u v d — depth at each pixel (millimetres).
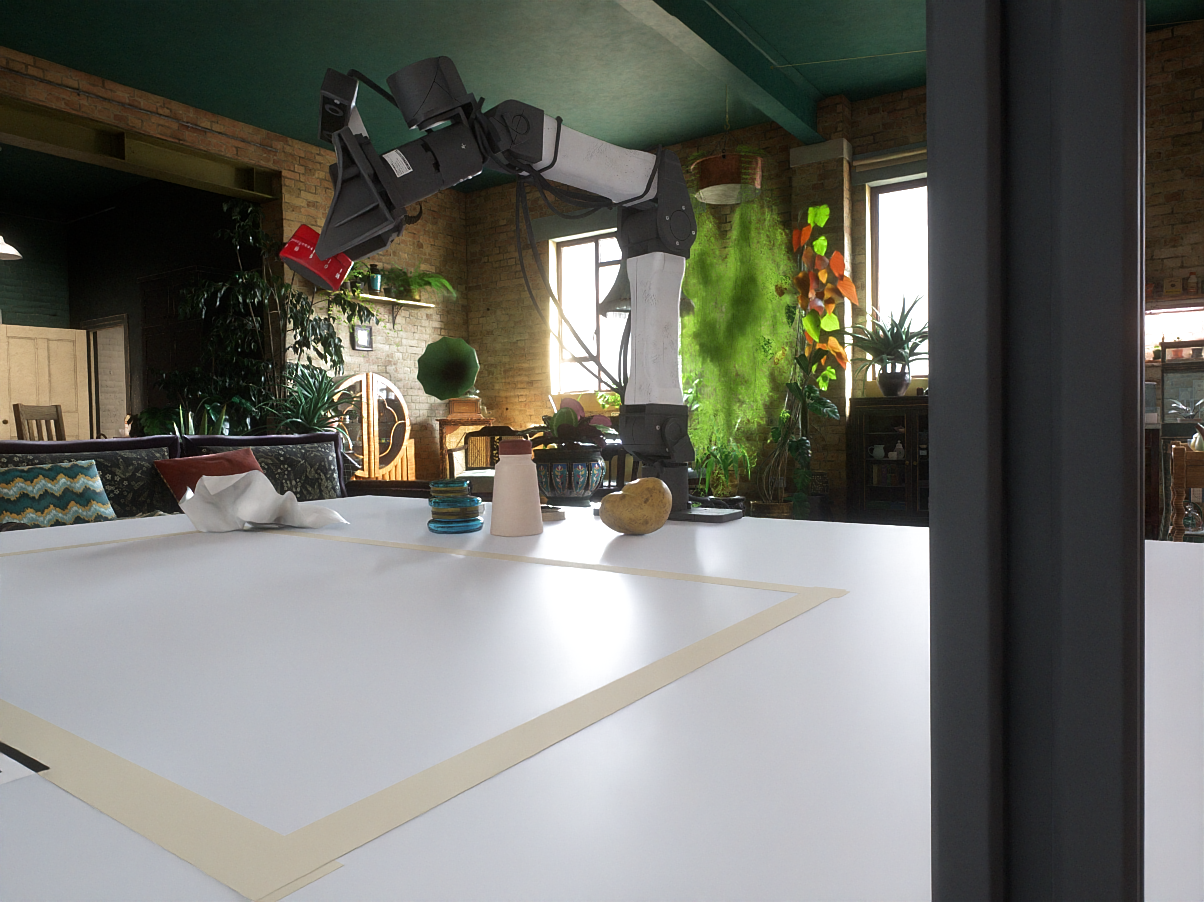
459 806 271
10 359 8953
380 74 6141
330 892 222
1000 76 88
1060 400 85
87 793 286
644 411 1068
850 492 6827
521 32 5522
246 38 5540
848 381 6784
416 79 830
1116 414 82
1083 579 84
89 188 8886
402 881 227
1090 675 84
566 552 805
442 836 252
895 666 416
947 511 91
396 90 840
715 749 315
